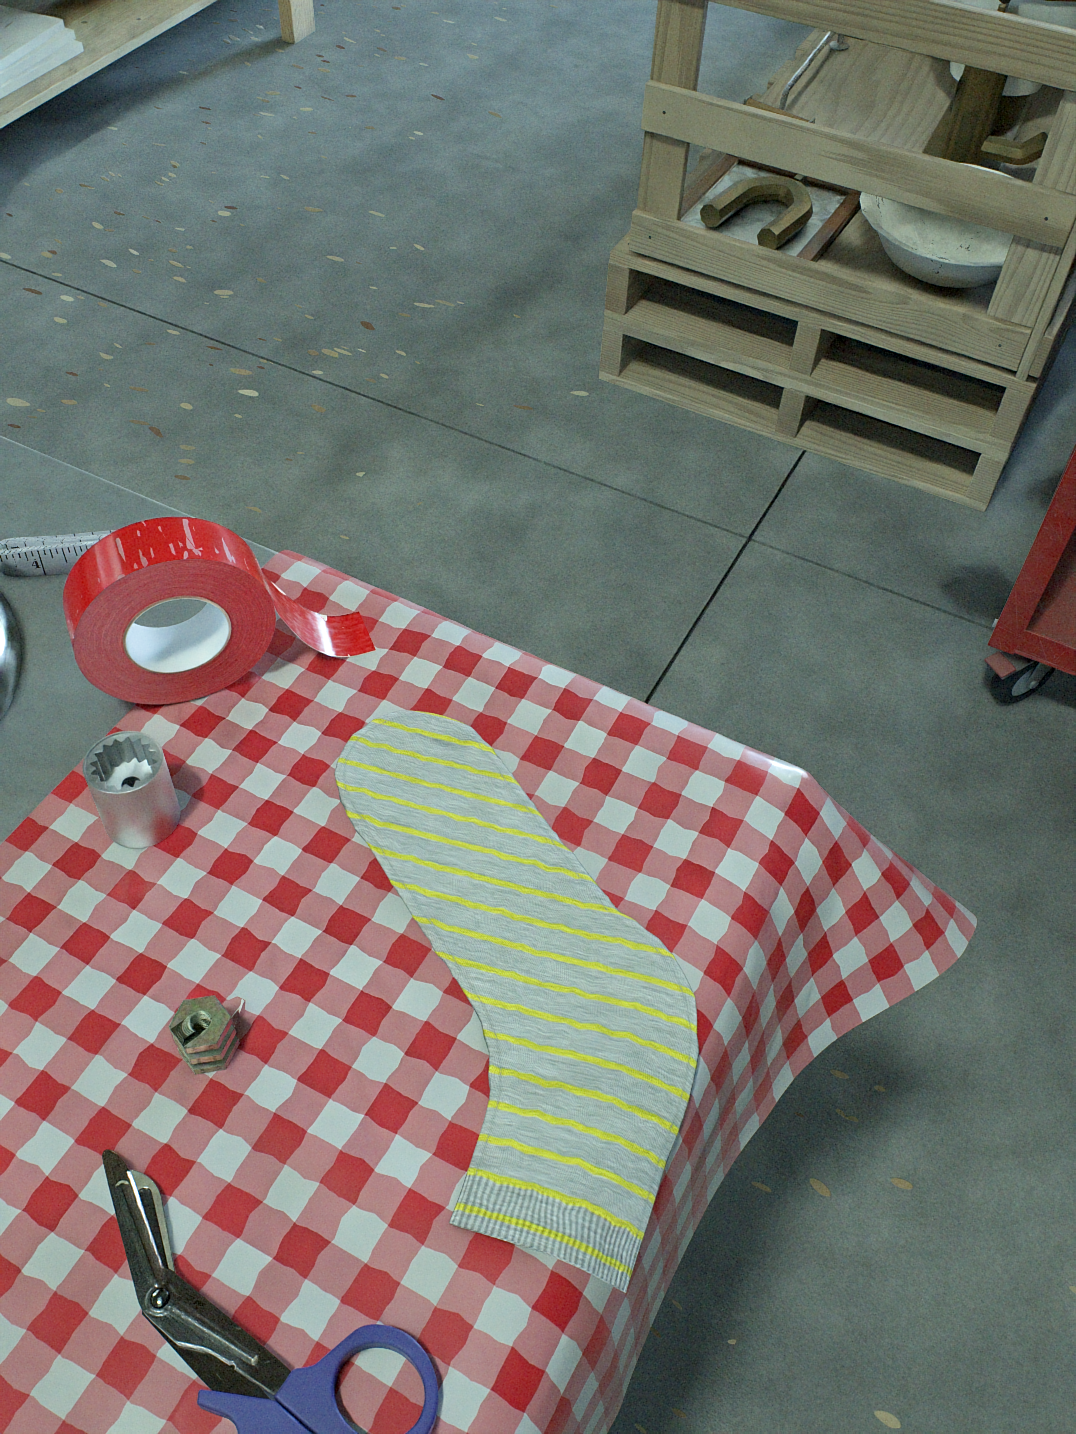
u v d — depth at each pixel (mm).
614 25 3217
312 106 2907
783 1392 1275
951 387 2084
